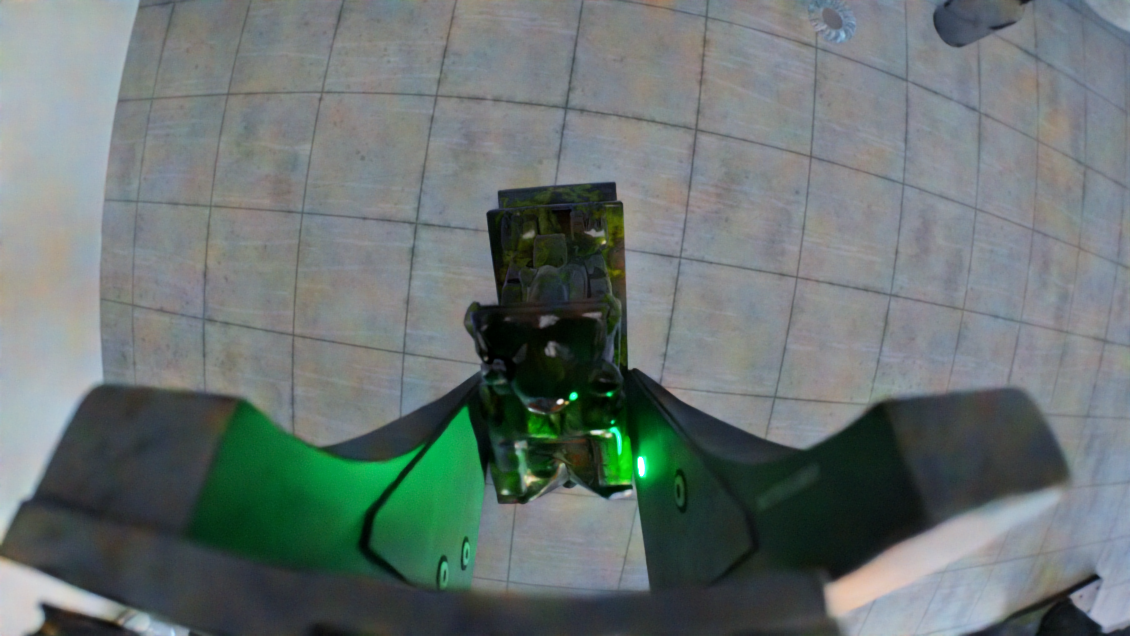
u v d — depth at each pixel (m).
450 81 0.296
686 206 0.311
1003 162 0.313
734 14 0.295
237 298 0.308
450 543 0.091
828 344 0.327
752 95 0.303
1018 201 0.318
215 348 0.312
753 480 0.056
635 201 0.310
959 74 0.303
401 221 0.306
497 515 0.334
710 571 0.067
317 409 0.320
